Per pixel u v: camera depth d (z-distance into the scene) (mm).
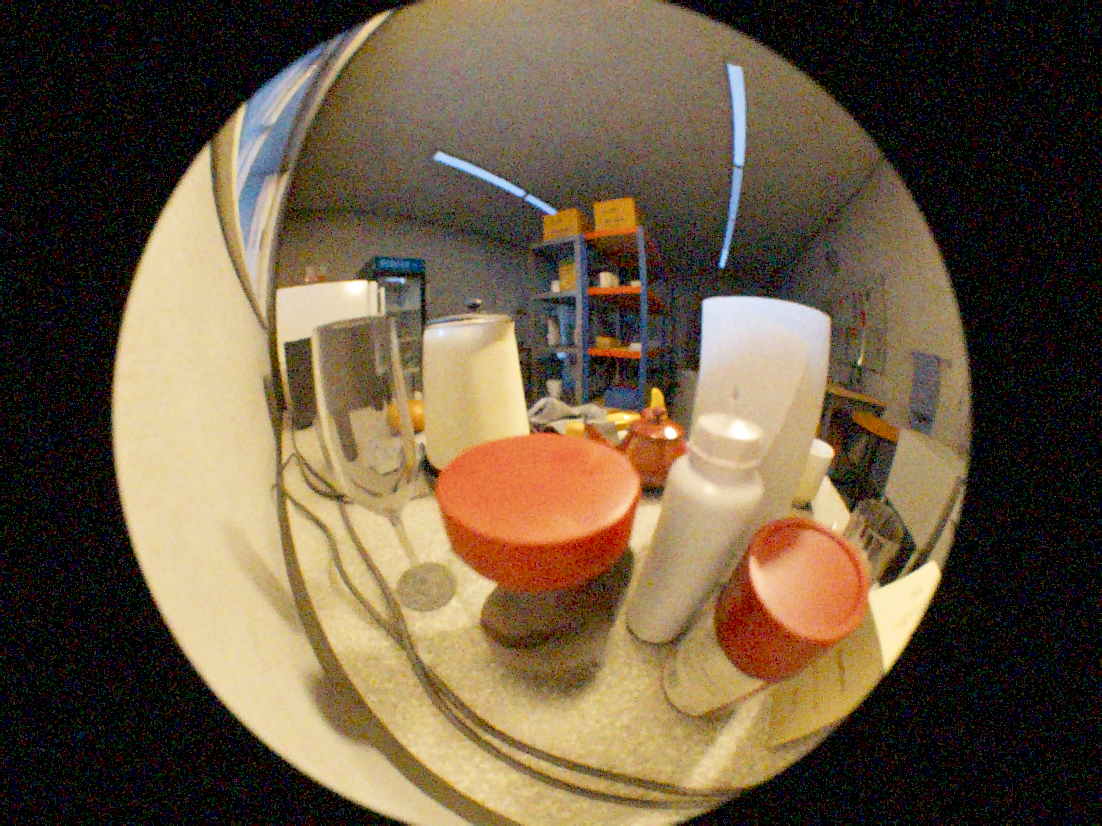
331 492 278
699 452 98
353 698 82
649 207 2428
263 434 364
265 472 286
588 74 509
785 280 2962
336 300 982
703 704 50
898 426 483
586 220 1775
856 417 741
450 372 288
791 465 118
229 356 167
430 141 1105
